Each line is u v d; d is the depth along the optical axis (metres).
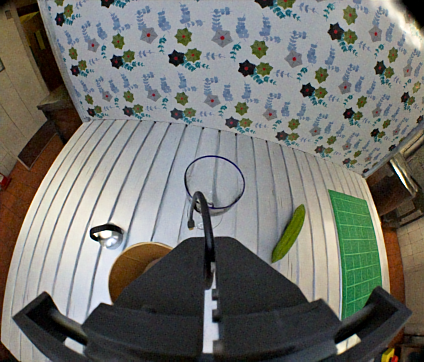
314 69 0.246
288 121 0.409
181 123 0.491
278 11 0.156
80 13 0.140
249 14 0.179
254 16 0.181
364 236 0.340
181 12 0.190
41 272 0.210
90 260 0.255
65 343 0.144
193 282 0.058
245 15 0.183
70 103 0.537
